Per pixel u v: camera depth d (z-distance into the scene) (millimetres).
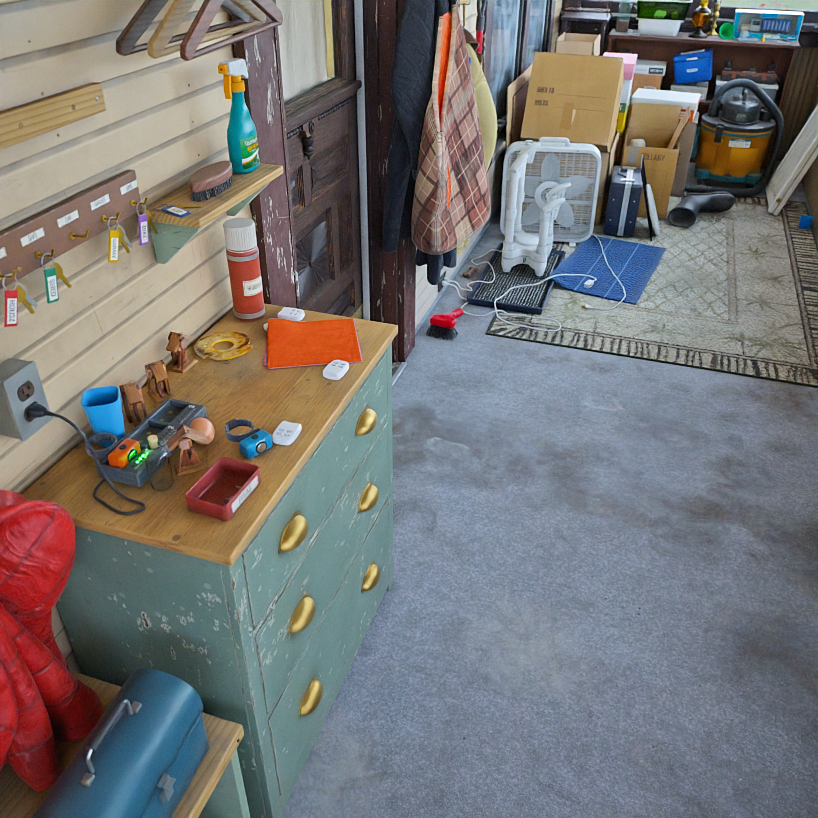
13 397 1207
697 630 2175
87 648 1517
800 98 5654
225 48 1686
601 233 4603
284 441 1435
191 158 1630
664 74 5549
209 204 1521
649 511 2584
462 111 2714
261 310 1842
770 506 2610
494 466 2775
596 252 4355
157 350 1641
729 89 5147
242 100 1620
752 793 1787
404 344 3308
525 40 4617
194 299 1736
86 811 1098
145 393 1582
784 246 4463
